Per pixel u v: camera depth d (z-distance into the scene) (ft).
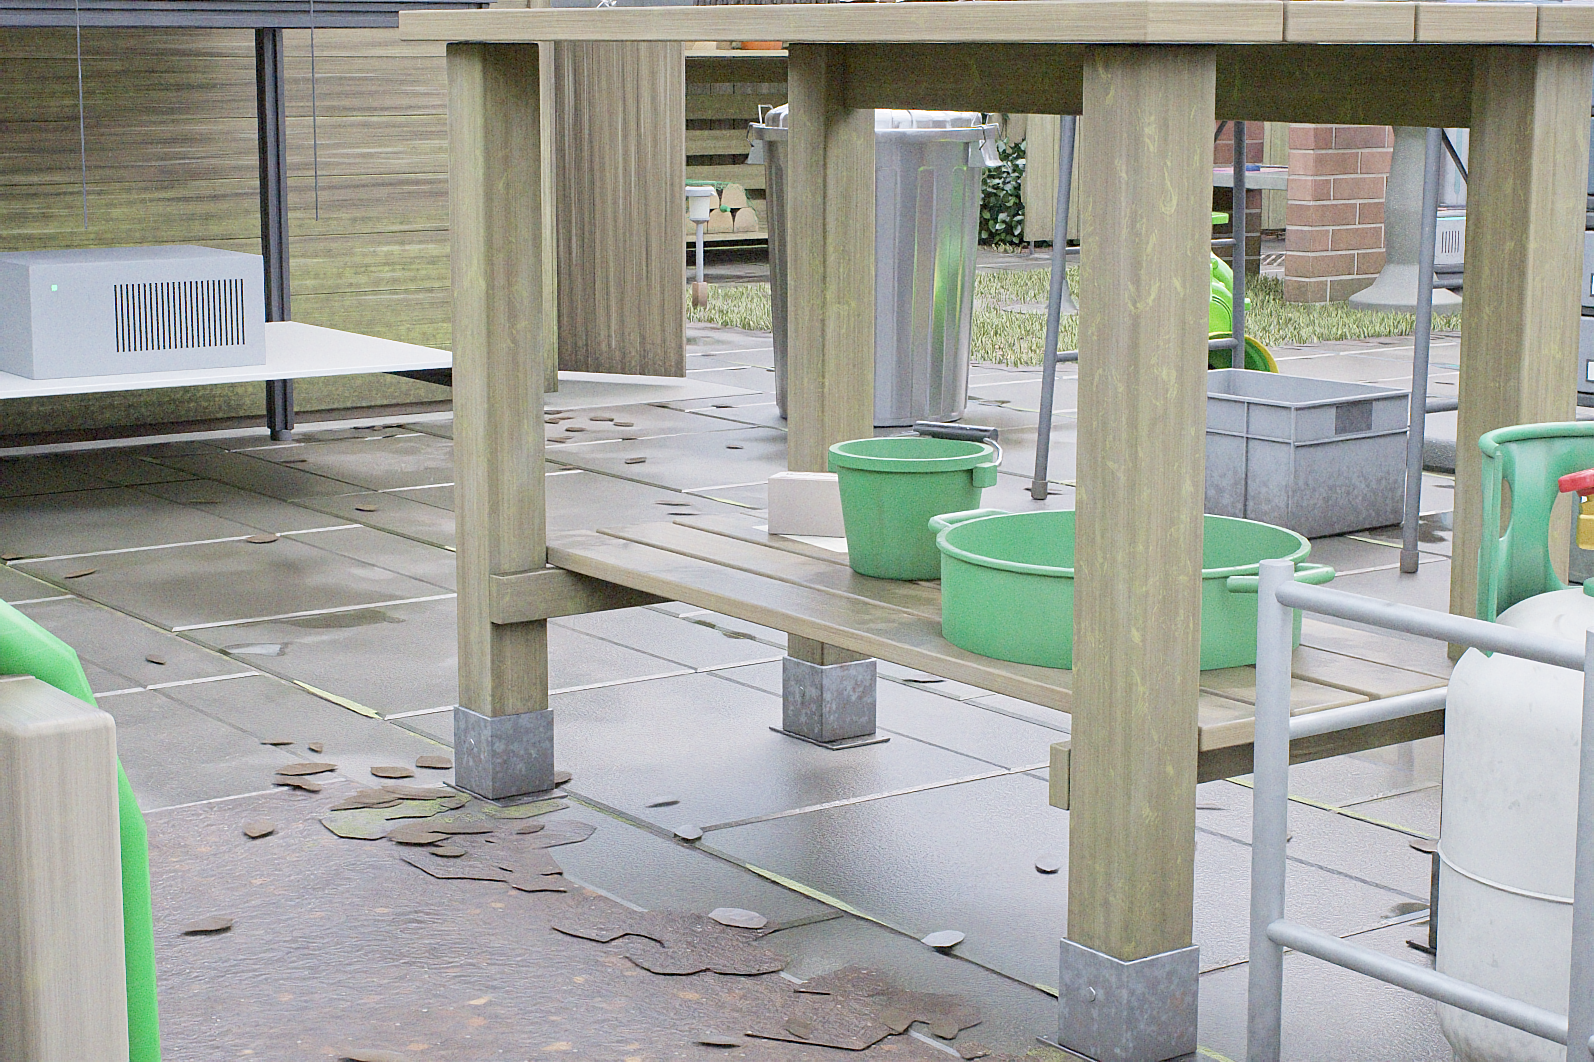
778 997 7.663
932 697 11.158
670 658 11.851
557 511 15.554
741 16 7.772
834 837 9.190
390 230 19.135
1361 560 14.125
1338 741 7.705
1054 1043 7.265
